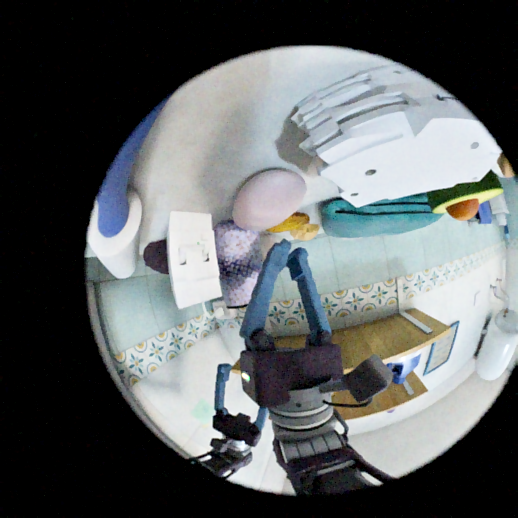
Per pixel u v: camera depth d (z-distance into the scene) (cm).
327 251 45.2
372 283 44.6
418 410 47.1
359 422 51.4
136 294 15.7
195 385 25.1
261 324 9.9
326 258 45.4
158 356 16.8
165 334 23.3
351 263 44.7
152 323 19.5
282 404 6.7
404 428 38.3
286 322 48.2
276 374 7.4
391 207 14.0
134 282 15.5
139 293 17.0
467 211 6.0
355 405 5.7
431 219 13.6
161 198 5.2
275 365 7.7
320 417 6.3
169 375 17.1
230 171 7.0
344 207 15.4
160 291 26.1
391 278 43.8
